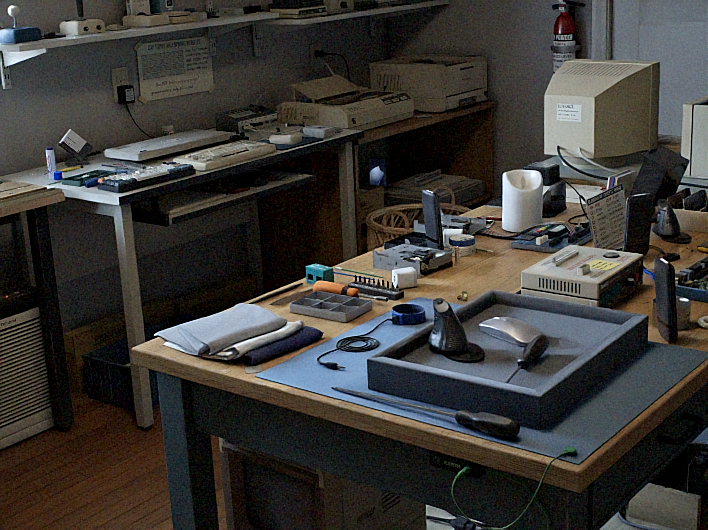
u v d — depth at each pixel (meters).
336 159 4.154
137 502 2.998
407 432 1.594
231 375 1.798
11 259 3.653
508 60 4.708
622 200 2.416
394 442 1.676
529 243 2.394
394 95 4.377
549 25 4.552
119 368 3.554
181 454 1.968
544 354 1.726
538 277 2.015
